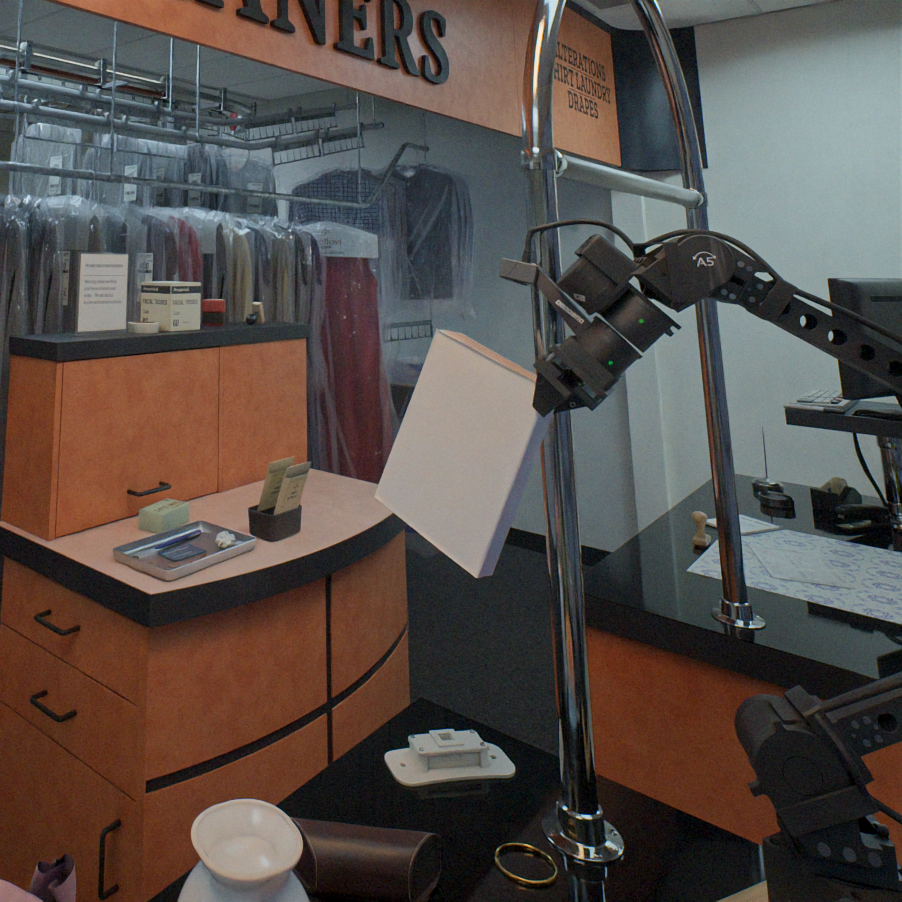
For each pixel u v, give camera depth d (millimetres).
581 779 867
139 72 5168
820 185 3635
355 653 1723
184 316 2065
